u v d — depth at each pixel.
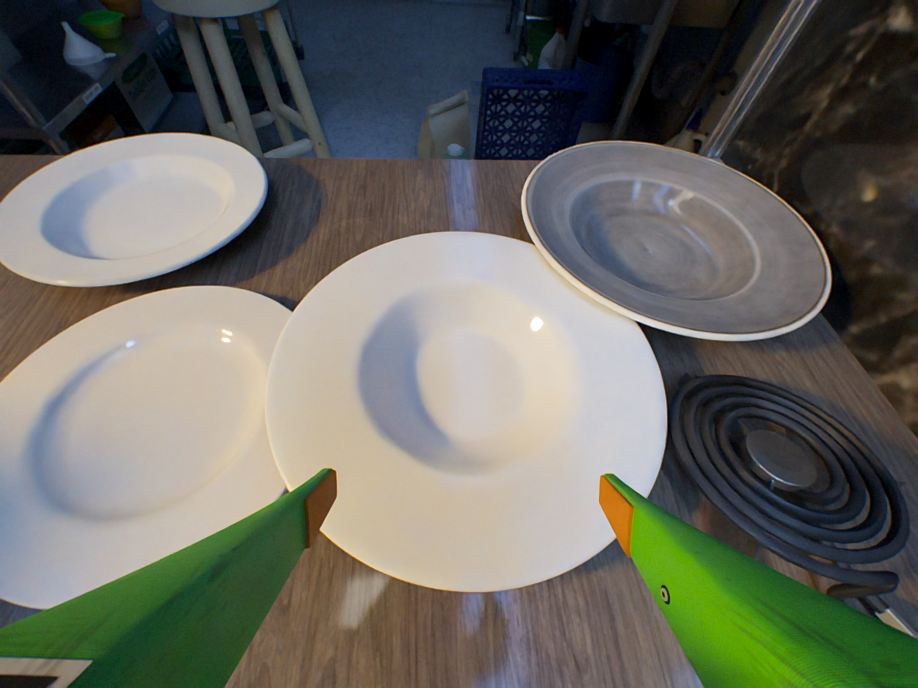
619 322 0.304
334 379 0.265
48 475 0.244
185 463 0.256
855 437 0.266
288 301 0.347
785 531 0.213
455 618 0.223
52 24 1.233
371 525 0.213
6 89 0.839
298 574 0.231
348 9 2.772
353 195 0.438
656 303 0.312
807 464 0.250
